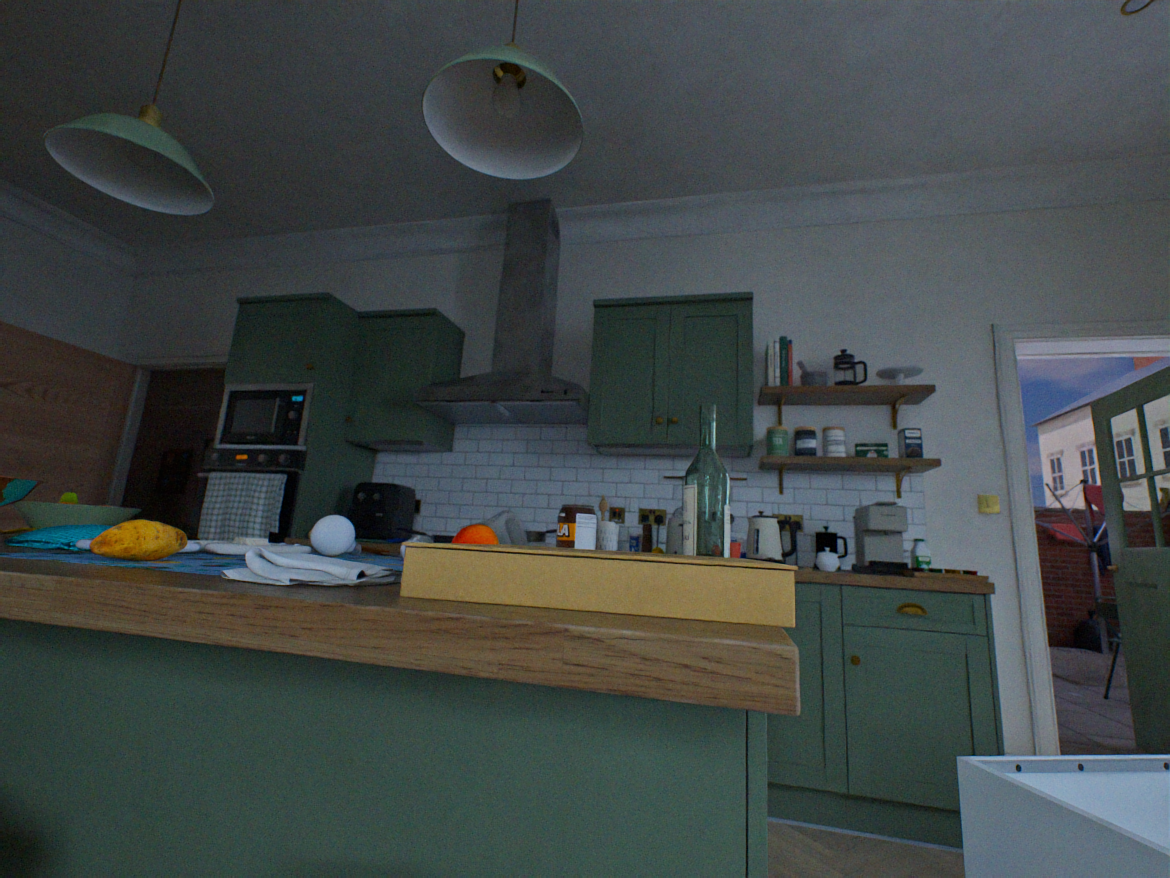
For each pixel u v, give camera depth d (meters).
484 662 0.373
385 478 3.298
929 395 2.537
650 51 2.187
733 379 2.613
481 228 3.434
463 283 3.475
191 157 1.254
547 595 0.448
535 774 0.597
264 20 2.149
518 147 1.155
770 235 3.071
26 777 0.747
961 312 2.753
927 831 1.912
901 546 2.247
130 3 2.111
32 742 0.757
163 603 0.443
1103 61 2.117
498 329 3.055
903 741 1.936
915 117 2.435
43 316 3.611
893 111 2.410
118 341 4.061
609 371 2.767
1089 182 2.692
